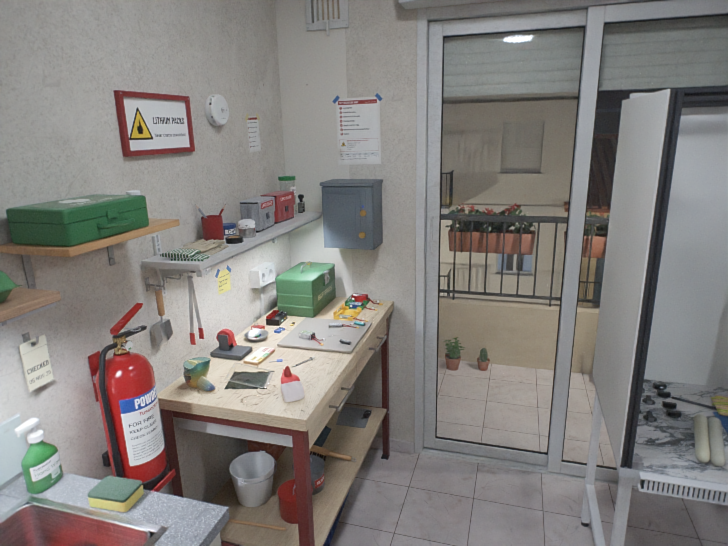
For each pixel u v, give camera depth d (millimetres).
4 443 1179
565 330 2343
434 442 2743
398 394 2671
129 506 1095
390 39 2217
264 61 2257
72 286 1345
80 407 1393
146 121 1561
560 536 2164
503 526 2225
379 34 2224
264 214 1973
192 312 1787
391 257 2481
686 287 1882
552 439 2502
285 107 2434
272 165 2387
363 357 2125
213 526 1045
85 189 1367
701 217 1808
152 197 1618
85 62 1343
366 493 2446
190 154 1791
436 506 2352
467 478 2534
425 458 2694
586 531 2187
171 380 1763
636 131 1529
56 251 1098
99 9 1376
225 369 1824
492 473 2566
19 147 1180
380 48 2239
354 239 2331
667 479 1451
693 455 1548
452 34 2187
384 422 2677
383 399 2642
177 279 1681
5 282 998
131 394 1358
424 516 2293
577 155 2135
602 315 1917
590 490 2118
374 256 2505
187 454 1878
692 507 2309
